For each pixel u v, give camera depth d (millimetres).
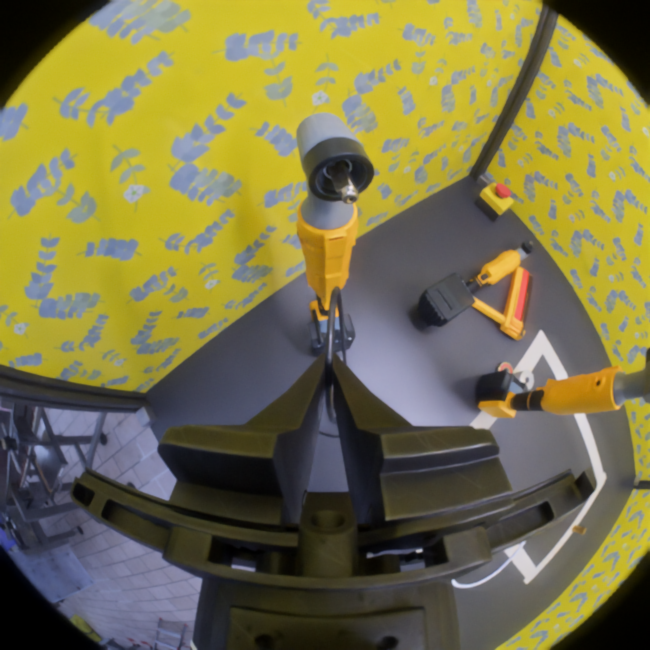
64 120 53
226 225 254
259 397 414
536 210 463
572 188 328
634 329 306
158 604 728
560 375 416
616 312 356
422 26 114
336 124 100
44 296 131
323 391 111
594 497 313
